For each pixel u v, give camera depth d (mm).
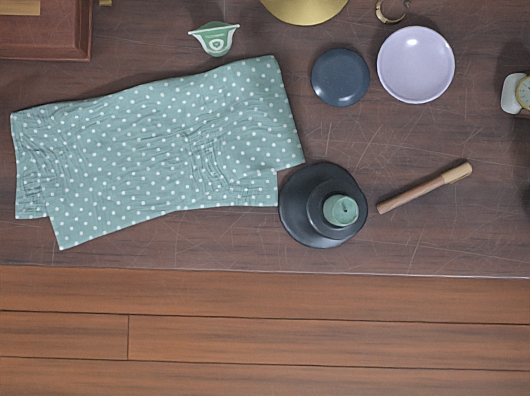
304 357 1995
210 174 1239
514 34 1245
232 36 1245
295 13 1237
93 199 1238
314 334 1996
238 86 1235
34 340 1995
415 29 1224
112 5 1245
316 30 1245
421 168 1242
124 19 1245
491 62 1244
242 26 1245
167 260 1239
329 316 1997
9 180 1241
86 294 1997
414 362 1995
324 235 1060
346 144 1242
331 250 1240
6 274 1998
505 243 1240
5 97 1243
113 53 1244
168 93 1227
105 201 1238
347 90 1227
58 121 1236
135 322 1996
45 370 1995
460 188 1241
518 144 1242
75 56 1212
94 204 1238
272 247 1240
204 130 1240
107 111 1232
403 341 1996
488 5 1245
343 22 1245
